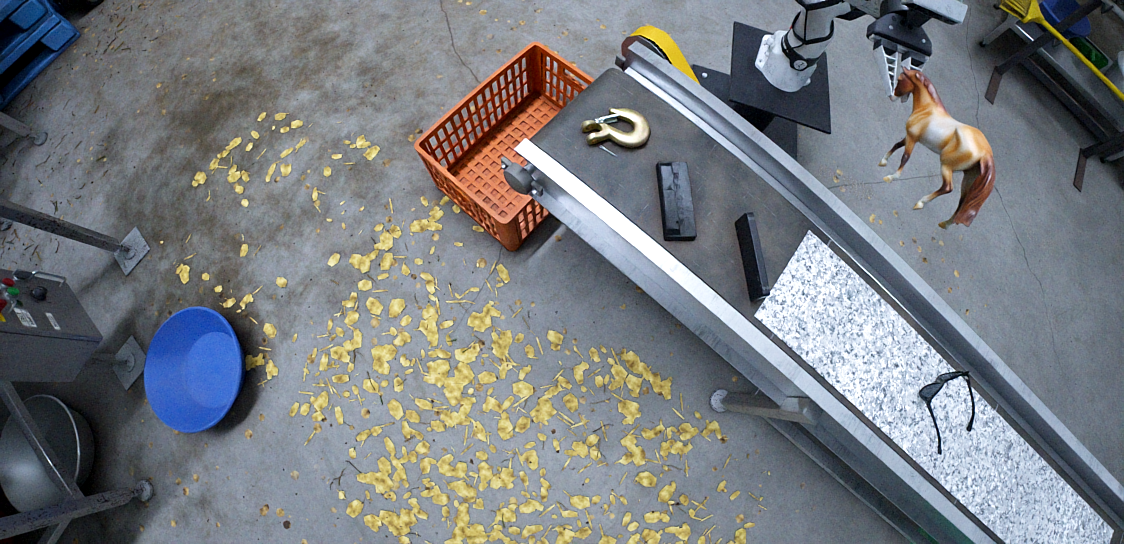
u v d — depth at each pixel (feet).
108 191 4.096
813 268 2.648
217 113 4.472
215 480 3.441
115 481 3.292
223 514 3.364
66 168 4.120
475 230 4.324
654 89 2.909
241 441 3.575
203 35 4.775
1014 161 5.271
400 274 4.153
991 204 5.000
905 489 2.519
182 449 3.477
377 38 4.879
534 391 3.974
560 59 3.929
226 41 4.764
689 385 4.087
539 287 4.227
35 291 2.462
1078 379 4.418
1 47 3.934
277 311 3.946
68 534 3.070
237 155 4.346
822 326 2.553
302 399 3.752
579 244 4.365
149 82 4.531
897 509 3.861
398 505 3.587
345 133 4.505
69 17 4.761
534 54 4.092
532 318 4.146
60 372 2.580
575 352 4.094
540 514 3.678
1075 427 4.234
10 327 2.076
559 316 4.170
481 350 4.025
